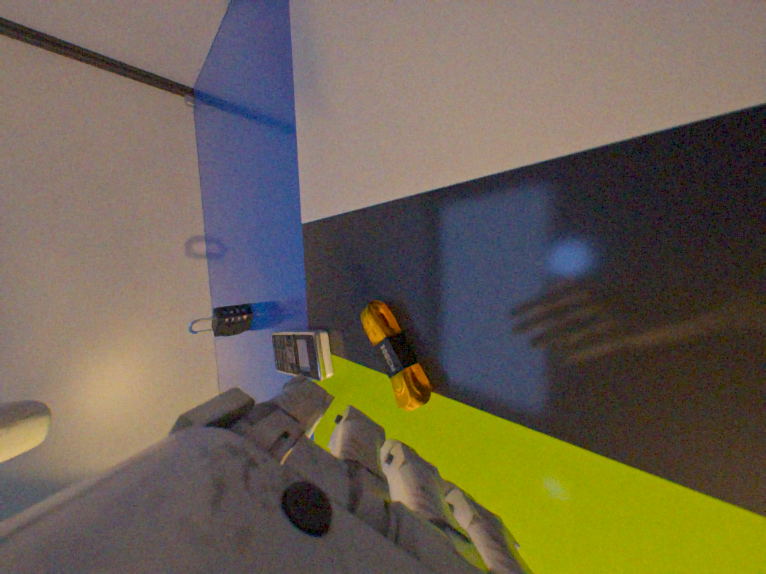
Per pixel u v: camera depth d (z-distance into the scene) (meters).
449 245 0.201
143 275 0.630
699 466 0.121
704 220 0.114
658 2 0.118
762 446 0.108
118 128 0.590
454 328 0.204
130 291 0.615
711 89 0.110
